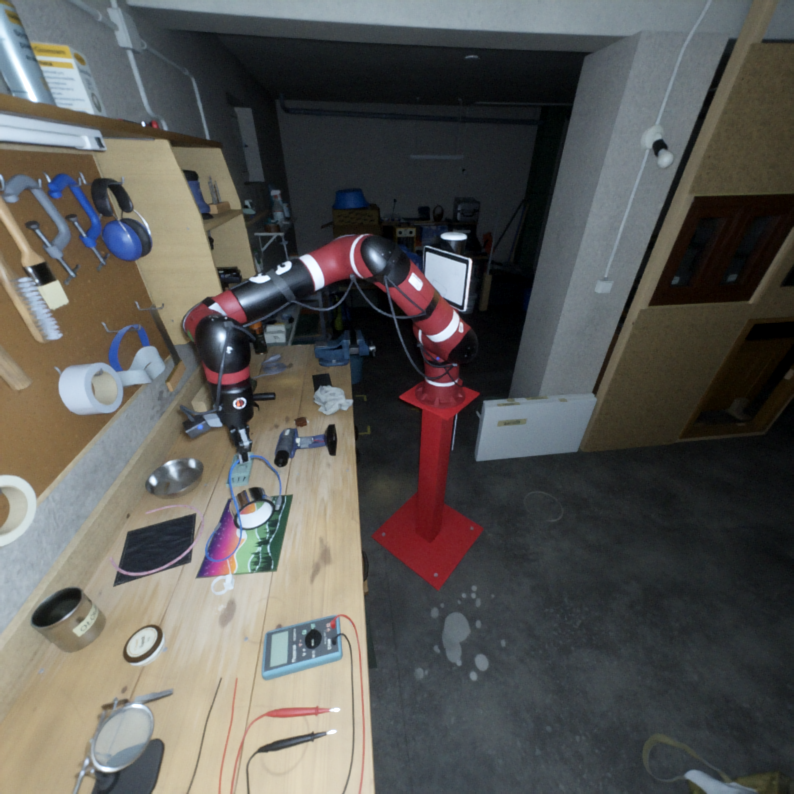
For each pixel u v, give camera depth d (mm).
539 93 3666
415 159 4606
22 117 568
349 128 4338
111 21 1091
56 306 736
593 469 2389
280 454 1107
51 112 582
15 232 665
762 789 1100
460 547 1870
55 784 562
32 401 709
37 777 569
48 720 624
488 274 4884
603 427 2419
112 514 907
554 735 1277
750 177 1651
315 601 784
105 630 738
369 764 576
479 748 1246
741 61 1423
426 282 888
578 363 2212
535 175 4730
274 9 1264
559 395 2318
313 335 3026
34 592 706
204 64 1898
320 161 4474
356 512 986
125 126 778
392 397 3121
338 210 4441
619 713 1331
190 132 1636
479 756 1230
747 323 2113
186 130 1595
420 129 4444
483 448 2382
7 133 539
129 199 969
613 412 2354
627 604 1655
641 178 1674
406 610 1619
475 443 2604
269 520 960
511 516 2059
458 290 1121
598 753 1242
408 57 2485
